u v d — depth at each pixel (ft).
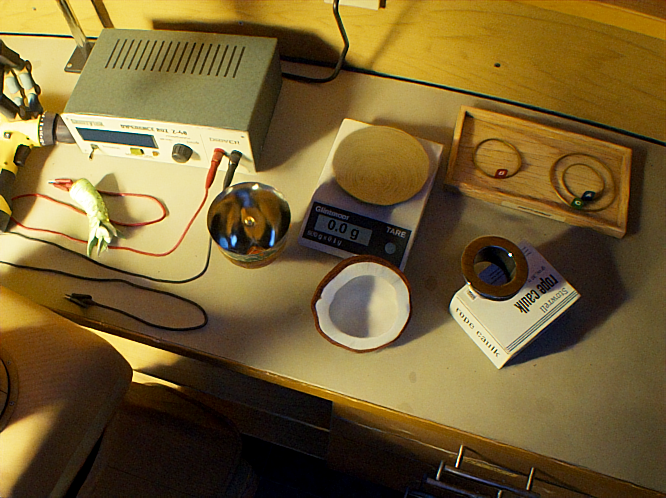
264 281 2.432
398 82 2.542
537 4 1.242
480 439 2.065
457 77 2.399
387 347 2.237
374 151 2.315
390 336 2.150
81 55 3.005
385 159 2.294
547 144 2.277
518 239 2.218
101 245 2.596
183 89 2.421
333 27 2.424
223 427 4.070
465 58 2.279
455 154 2.326
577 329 2.068
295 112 2.622
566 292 1.960
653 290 2.023
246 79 2.361
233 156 2.412
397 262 2.245
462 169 2.341
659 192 2.110
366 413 2.541
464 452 2.432
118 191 2.725
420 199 2.241
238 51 2.414
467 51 2.239
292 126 2.605
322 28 2.454
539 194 2.230
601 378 1.998
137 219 2.657
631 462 1.891
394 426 2.572
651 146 2.167
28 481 2.014
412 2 2.126
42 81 3.051
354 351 2.198
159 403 3.657
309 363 2.295
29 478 2.013
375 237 2.271
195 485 3.658
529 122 2.282
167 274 2.545
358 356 2.256
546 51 2.050
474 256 1.964
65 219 2.752
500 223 2.254
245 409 4.790
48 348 2.066
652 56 1.816
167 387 4.496
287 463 4.895
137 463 2.773
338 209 2.317
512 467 2.471
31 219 2.800
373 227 2.272
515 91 2.320
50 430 2.018
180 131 2.408
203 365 3.759
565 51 2.005
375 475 4.015
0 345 2.105
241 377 3.679
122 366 2.240
